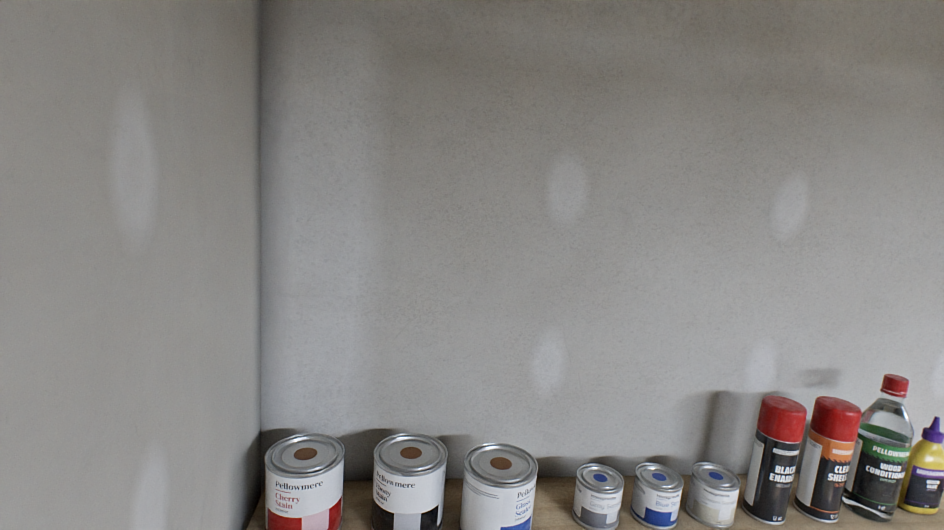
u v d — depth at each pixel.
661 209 0.847
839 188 0.887
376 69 0.743
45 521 0.316
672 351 0.901
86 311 0.347
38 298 0.301
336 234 0.780
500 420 0.879
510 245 0.822
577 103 0.794
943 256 0.944
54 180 0.309
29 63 0.284
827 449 0.827
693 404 0.928
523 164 0.800
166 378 0.474
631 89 0.802
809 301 0.921
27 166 0.287
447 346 0.840
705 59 0.810
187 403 0.525
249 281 0.719
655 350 0.896
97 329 0.361
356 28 0.729
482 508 0.698
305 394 0.821
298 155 0.751
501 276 0.830
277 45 0.719
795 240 0.894
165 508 0.485
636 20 0.783
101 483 0.376
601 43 0.782
